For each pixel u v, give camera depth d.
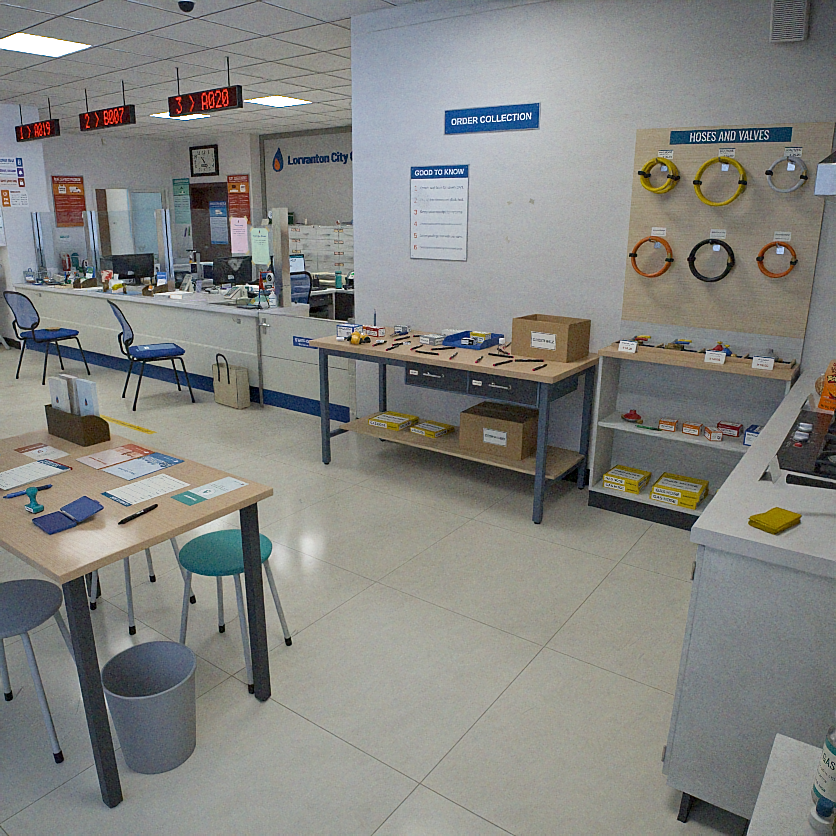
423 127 4.141
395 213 4.408
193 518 1.806
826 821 0.895
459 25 3.848
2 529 1.720
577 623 2.657
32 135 7.272
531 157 3.786
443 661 2.424
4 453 2.275
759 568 1.491
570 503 3.784
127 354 5.428
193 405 5.658
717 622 1.576
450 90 3.978
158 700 1.810
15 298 6.142
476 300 4.206
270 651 2.467
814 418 2.387
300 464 4.341
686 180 3.325
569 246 3.779
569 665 2.403
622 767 1.941
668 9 3.201
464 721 2.129
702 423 3.554
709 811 1.783
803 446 2.083
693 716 1.665
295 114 8.510
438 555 3.192
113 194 13.350
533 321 3.611
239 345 5.647
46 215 7.943
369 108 4.337
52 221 10.252
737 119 3.145
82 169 10.483
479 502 3.790
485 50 3.793
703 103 3.214
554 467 3.710
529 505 3.754
